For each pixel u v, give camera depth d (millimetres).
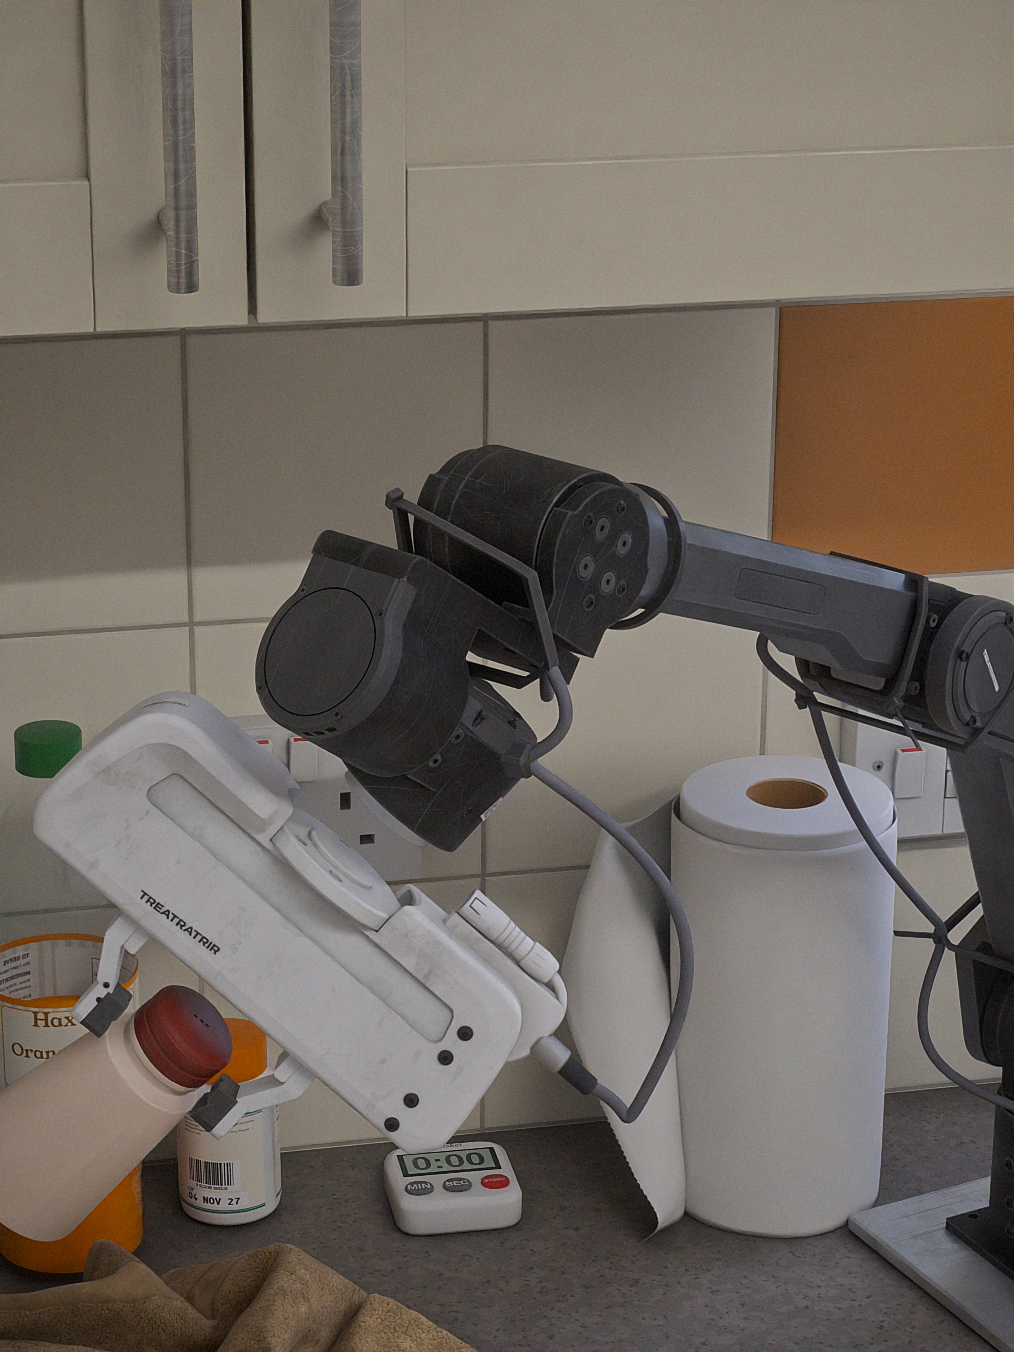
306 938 1243
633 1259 1704
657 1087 1712
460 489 1241
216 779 1223
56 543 1664
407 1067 1251
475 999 1246
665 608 1293
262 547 1689
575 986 1717
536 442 1701
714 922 1676
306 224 1306
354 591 1179
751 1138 1707
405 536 1254
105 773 1229
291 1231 1728
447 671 1192
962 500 1763
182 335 1643
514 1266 1697
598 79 1319
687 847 1679
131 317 1303
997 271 1375
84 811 1235
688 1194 1742
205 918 1242
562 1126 1837
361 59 1288
